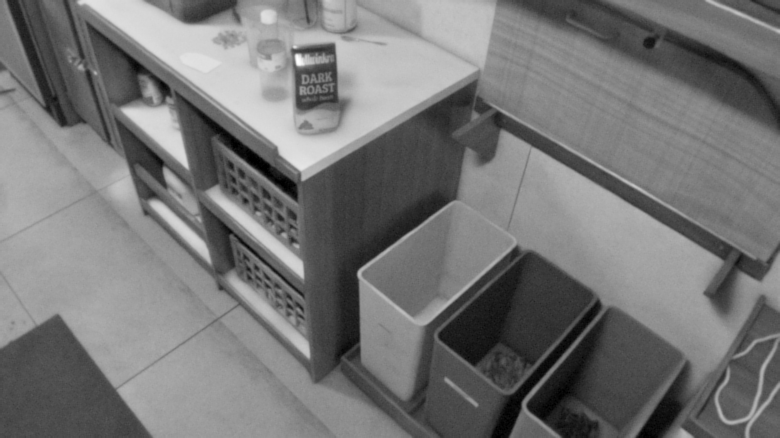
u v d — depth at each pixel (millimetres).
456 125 1623
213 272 2021
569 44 1294
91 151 2535
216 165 1689
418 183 1642
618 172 1373
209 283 2098
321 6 1592
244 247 1872
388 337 1625
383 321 1595
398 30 1657
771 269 1253
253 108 1362
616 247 1533
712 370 1505
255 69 1474
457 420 1596
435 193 1756
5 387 1752
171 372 1848
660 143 1259
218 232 1907
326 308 1638
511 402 1456
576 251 1640
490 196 1772
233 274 2046
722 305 1388
